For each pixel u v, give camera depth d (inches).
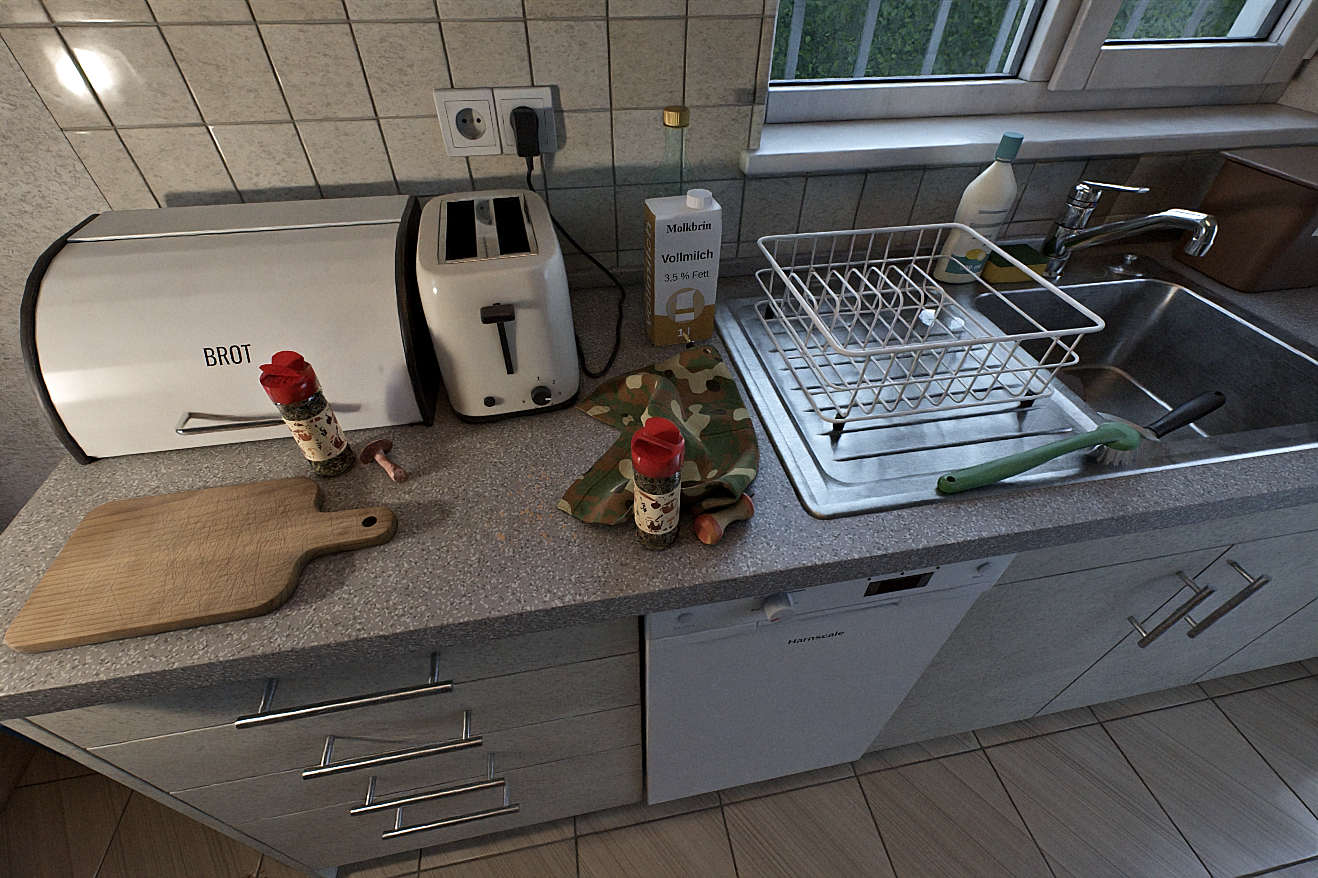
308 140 29.27
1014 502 23.86
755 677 30.36
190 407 24.40
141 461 25.09
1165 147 37.41
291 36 26.40
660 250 28.27
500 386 25.73
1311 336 33.67
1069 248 36.74
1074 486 24.56
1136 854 44.39
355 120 29.09
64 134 27.30
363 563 21.30
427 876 42.93
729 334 32.94
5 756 46.39
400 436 26.45
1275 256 35.55
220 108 27.70
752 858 43.95
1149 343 40.16
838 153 33.67
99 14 24.72
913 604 27.95
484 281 22.71
